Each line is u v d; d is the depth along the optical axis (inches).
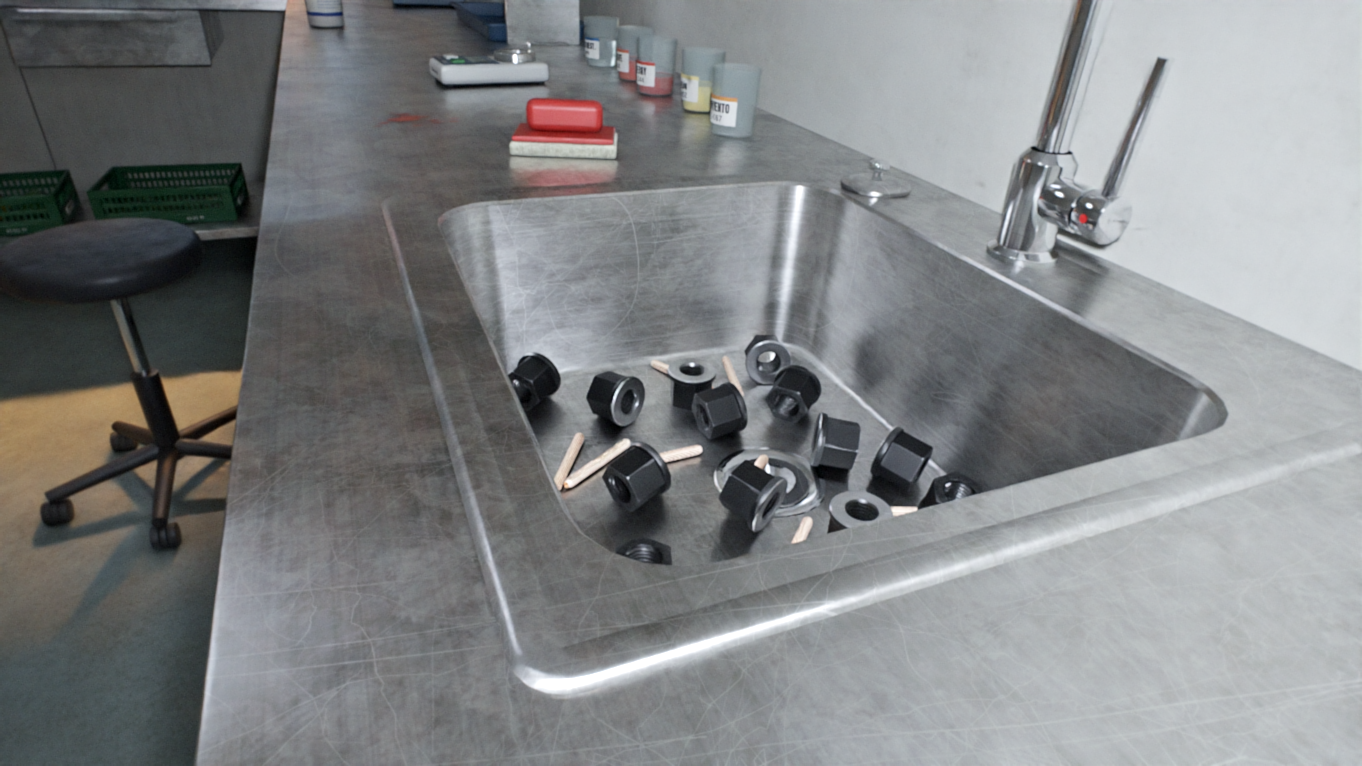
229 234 100.37
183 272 57.10
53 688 49.89
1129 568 12.20
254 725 9.09
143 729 47.76
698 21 48.43
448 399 15.15
